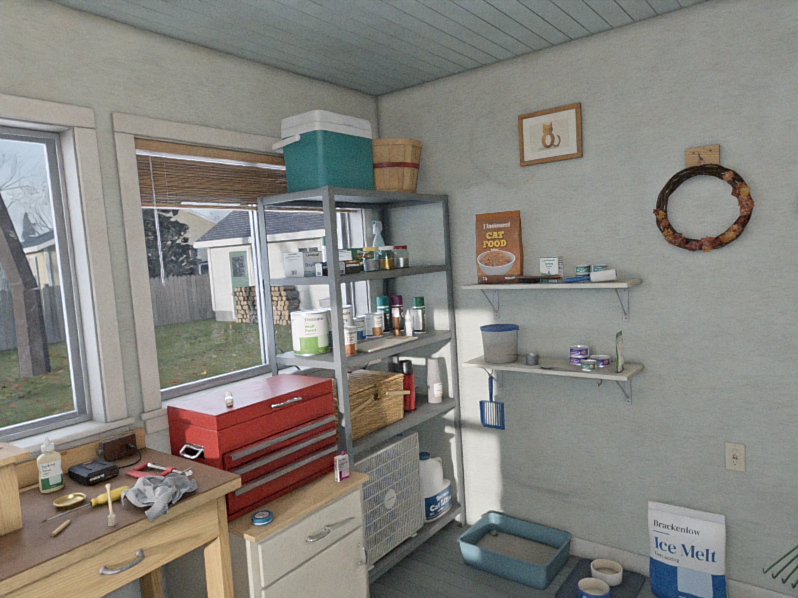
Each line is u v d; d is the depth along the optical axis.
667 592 2.409
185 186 2.308
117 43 2.069
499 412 2.726
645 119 2.404
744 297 2.258
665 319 2.441
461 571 2.722
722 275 2.295
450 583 2.631
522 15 2.231
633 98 2.424
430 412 2.887
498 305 2.916
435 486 2.979
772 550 2.300
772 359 2.225
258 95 2.572
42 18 1.877
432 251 3.126
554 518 2.858
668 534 2.398
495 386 2.979
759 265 2.217
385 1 2.027
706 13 2.235
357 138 2.569
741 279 2.257
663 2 2.205
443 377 3.173
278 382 2.332
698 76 2.272
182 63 2.273
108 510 1.584
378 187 2.804
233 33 2.229
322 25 2.202
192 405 2.045
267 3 1.988
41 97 1.873
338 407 2.387
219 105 2.409
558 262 2.584
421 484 2.948
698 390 2.394
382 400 2.677
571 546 2.806
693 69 2.280
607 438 2.650
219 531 1.767
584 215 2.601
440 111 2.999
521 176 2.765
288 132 2.487
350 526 2.217
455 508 3.113
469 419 3.099
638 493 2.592
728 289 2.288
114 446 1.981
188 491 1.652
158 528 1.588
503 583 2.607
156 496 1.530
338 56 2.552
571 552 2.809
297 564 1.998
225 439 1.925
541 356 2.803
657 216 2.362
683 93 2.310
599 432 2.669
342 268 2.543
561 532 2.795
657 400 2.497
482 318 2.981
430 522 2.973
